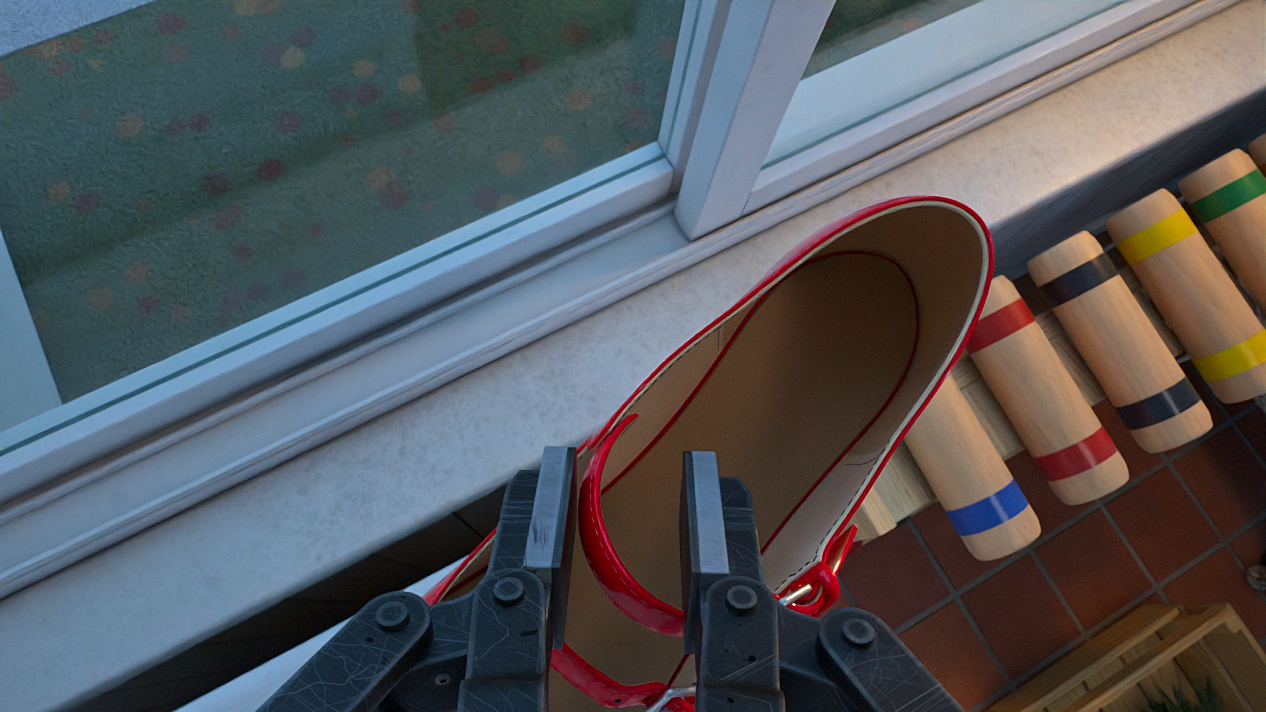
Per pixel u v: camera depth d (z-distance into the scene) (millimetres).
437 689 134
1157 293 707
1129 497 1402
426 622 131
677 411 237
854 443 230
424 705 135
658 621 158
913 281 232
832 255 235
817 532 207
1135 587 1355
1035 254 1409
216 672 997
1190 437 649
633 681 243
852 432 228
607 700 179
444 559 1110
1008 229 993
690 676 231
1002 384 660
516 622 131
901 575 1336
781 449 231
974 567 1348
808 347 231
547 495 159
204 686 1046
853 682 123
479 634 129
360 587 954
